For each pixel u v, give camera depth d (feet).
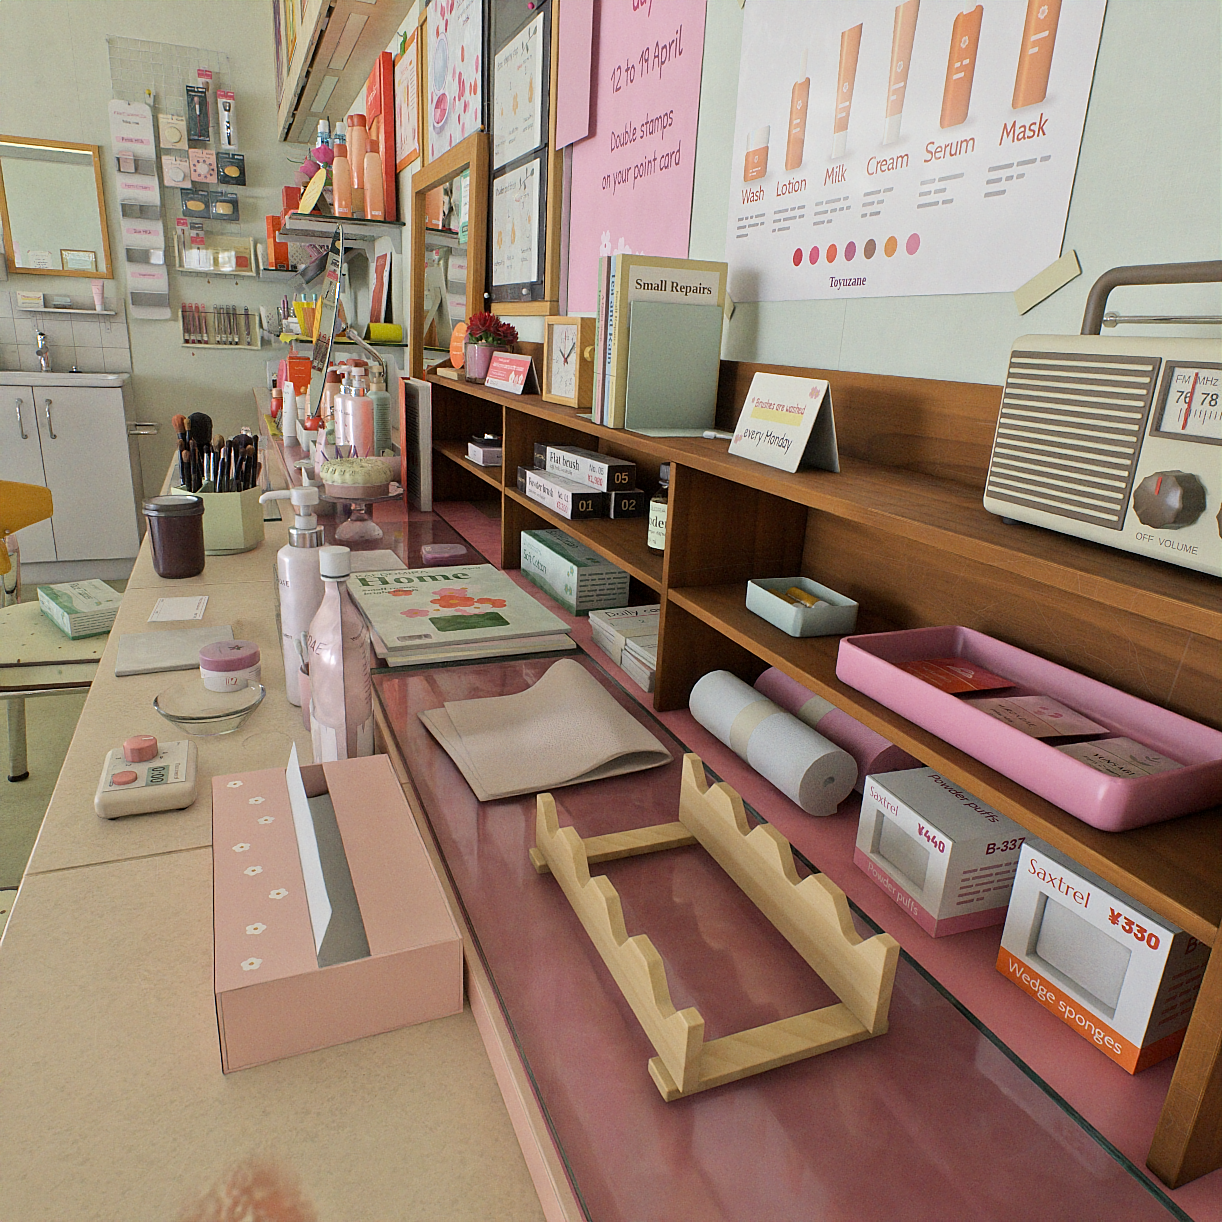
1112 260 1.608
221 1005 1.272
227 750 2.278
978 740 1.410
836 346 2.355
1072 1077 1.272
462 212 5.335
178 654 2.837
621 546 2.744
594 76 3.677
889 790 1.660
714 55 2.812
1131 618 1.554
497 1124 1.249
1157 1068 1.296
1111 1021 1.302
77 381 10.756
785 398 1.999
